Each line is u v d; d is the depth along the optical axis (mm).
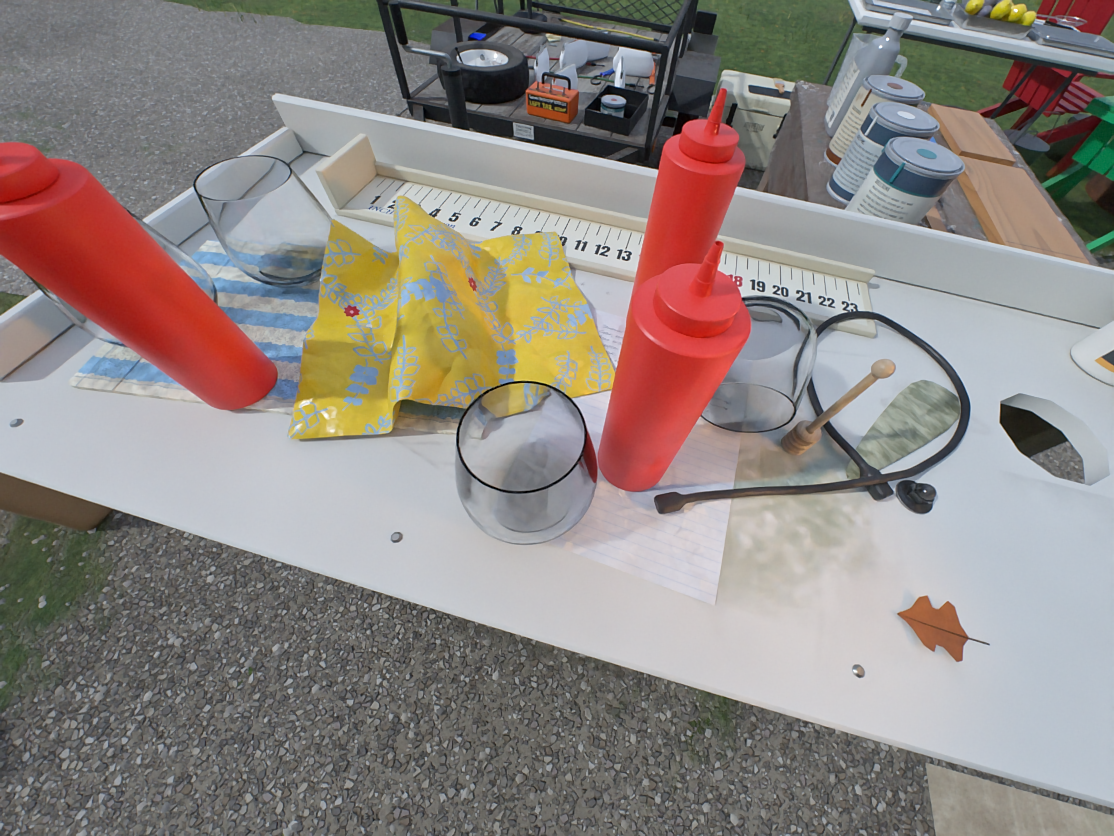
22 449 277
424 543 264
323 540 261
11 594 983
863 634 254
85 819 789
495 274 401
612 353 363
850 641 252
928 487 294
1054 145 2837
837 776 917
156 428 293
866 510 300
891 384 370
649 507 288
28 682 895
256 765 854
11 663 911
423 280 305
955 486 317
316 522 266
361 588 1053
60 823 783
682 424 207
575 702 958
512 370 340
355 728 901
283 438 296
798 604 261
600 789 877
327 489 279
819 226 424
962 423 343
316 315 356
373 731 900
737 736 945
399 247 328
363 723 906
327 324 338
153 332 230
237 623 990
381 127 454
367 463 291
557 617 247
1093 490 325
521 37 2135
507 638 1018
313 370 310
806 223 425
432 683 956
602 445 274
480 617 244
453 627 1022
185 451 285
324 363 312
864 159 636
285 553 255
